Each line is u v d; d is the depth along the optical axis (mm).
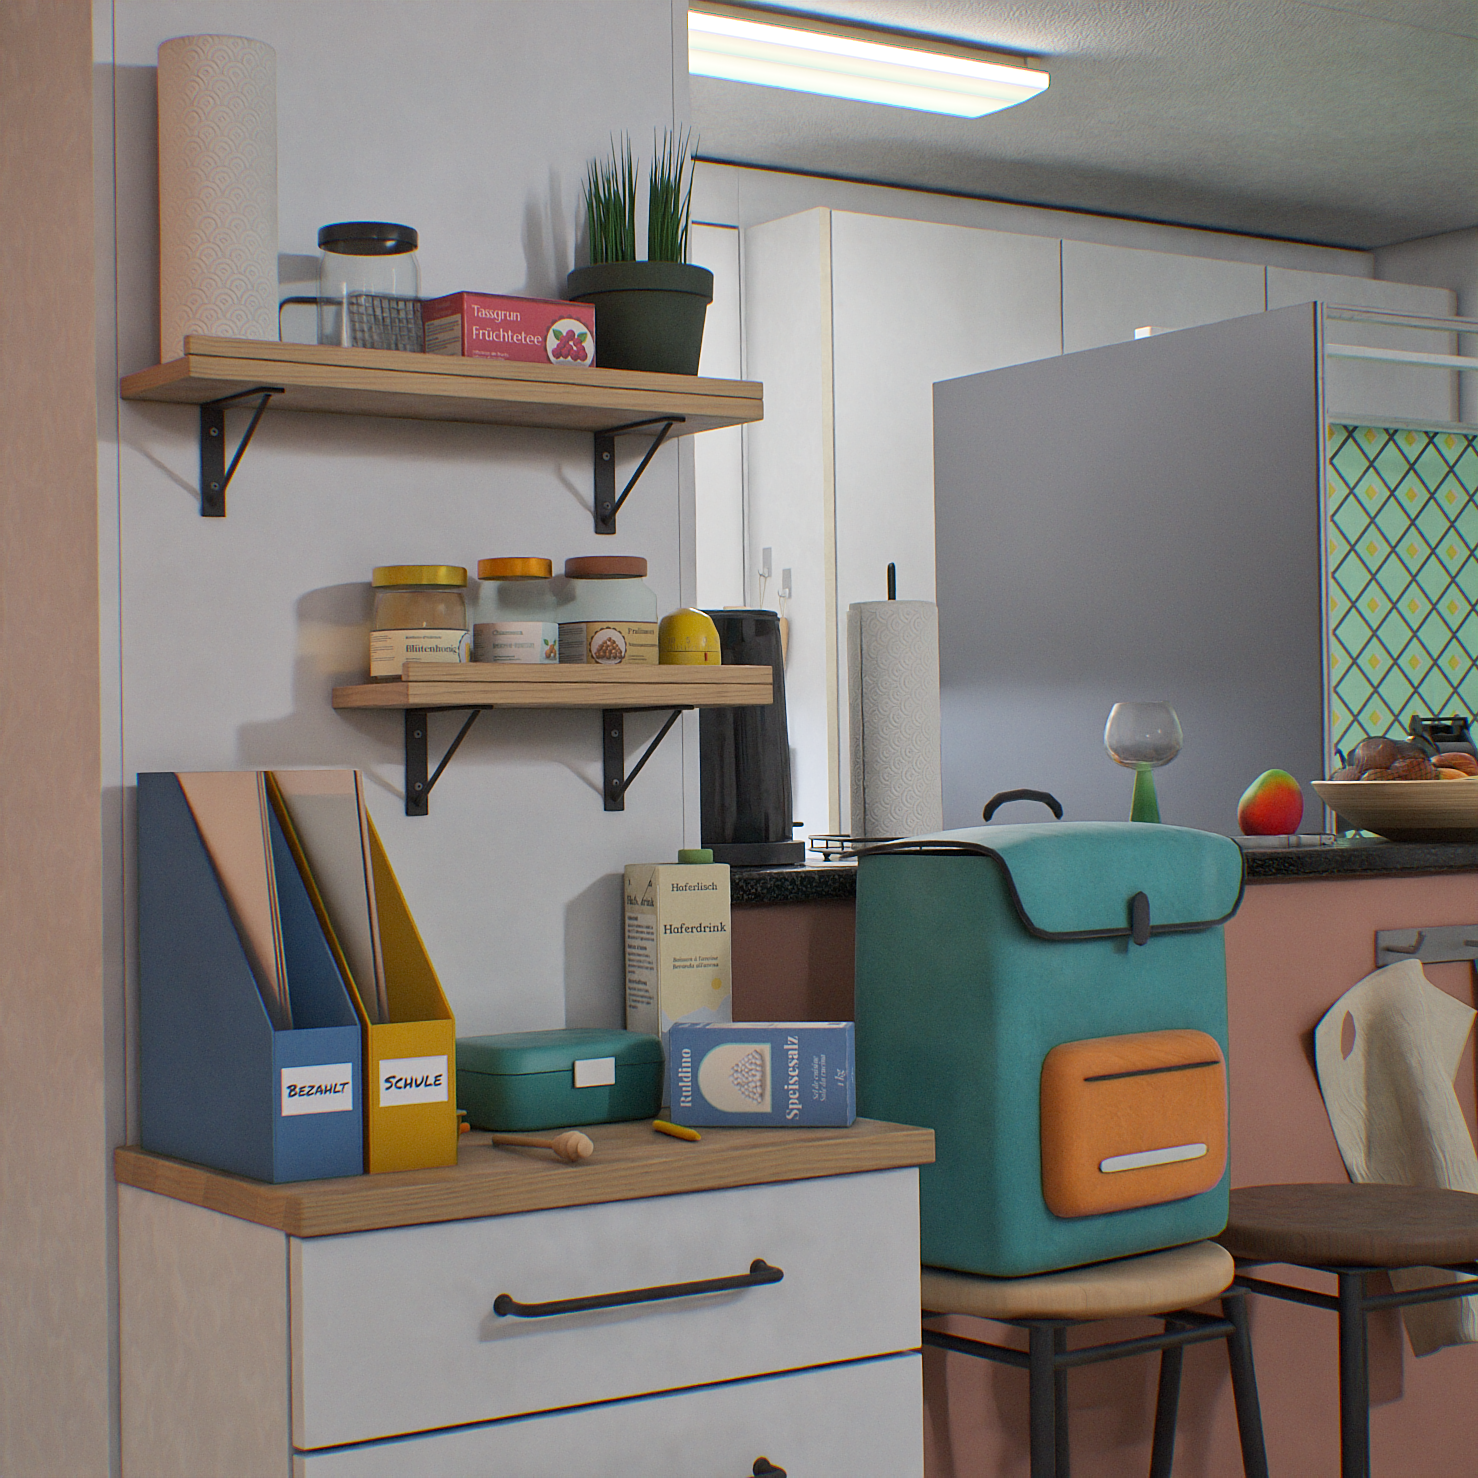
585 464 2477
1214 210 5691
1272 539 3985
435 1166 2065
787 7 4132
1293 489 3948
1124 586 4263
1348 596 5196
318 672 2323
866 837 2870
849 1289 2213
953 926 2338
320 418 2328
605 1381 2081
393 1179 2007
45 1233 2316
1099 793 4316
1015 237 5217
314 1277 1946
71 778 2263
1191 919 2447
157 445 2244
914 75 4303
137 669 2231
